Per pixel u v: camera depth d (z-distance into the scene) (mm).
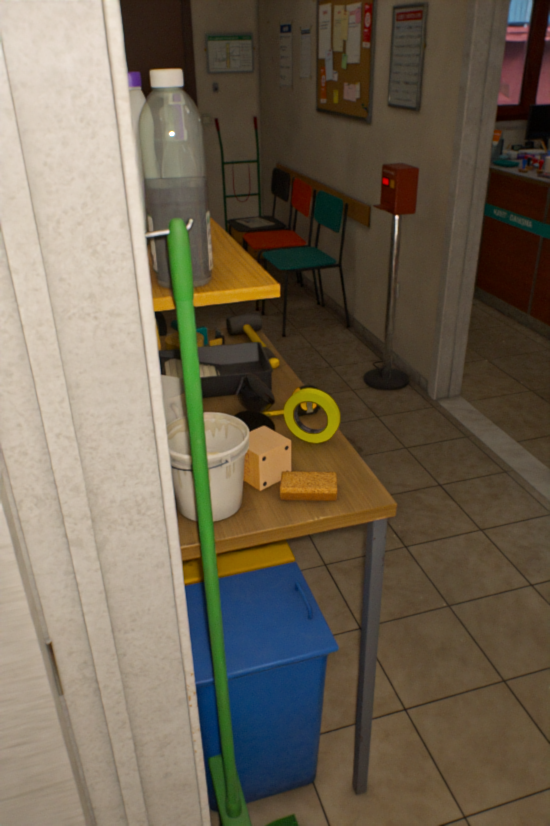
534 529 2680
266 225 5308
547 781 1768
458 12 2920
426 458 3152
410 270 3711
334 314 4855
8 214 557
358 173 4161
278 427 1571
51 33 519
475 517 2755
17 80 526
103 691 837
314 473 1348
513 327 4573
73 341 635
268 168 5943
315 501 1314
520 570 2475
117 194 586
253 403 1582
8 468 675
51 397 641
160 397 681
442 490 2925
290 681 1534
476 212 3226
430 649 2160
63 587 761
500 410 3549
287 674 1518
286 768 1701
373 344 4335
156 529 762
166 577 798
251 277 1058
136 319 643
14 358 626
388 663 2114
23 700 762
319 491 1304
